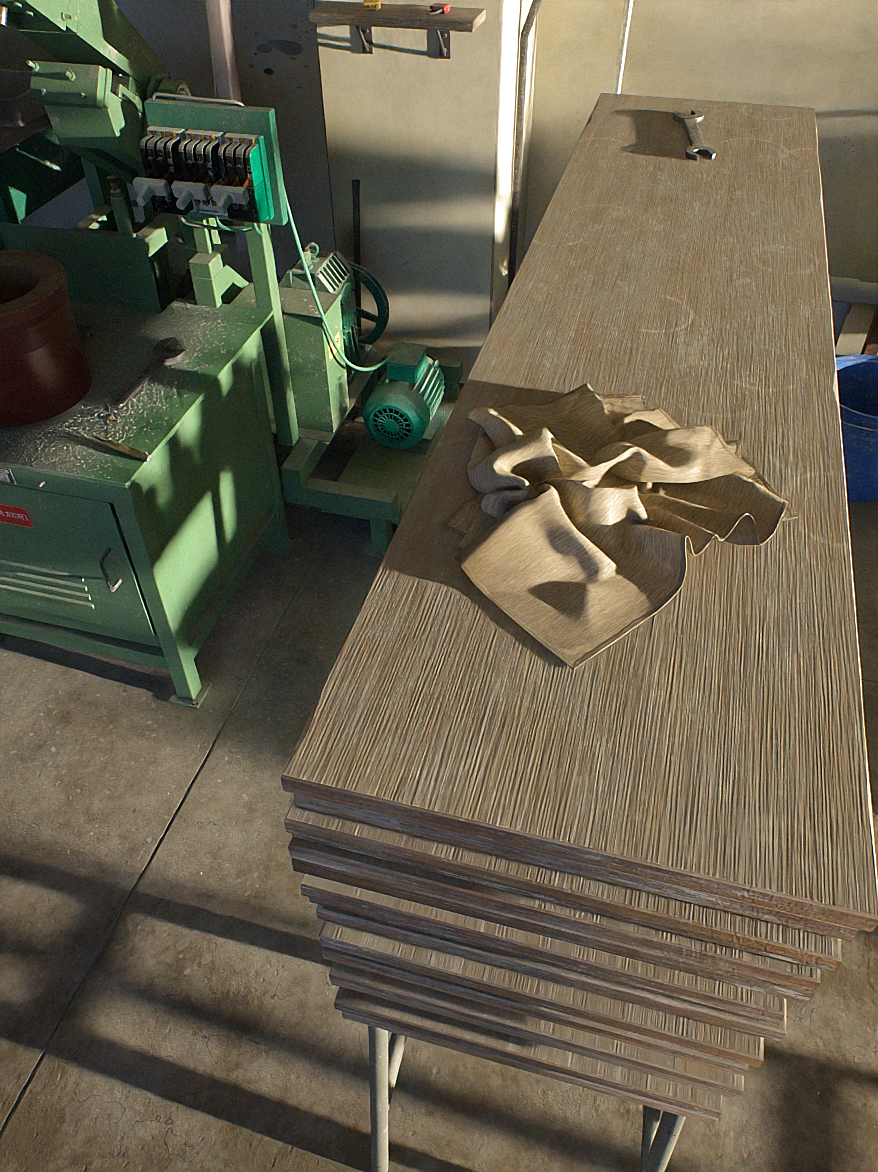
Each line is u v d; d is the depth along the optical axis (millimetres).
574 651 534
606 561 577
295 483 2181
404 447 2427
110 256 1870
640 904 469
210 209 1790
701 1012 547
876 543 2268
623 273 892
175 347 1799
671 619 553
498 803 461
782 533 609
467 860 488
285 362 2077
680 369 762
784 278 880
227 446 1869
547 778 472
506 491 592
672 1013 586
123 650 1876
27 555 1727
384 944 622
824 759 479
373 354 2530
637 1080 667
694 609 559
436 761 480
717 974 492
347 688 517
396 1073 1251
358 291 2648
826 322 817
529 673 523
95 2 1691
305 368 2146
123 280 1903
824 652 533
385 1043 1100
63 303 1580
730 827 450
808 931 457
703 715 500
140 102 1778
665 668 525
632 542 601
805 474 656
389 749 486
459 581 579
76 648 1921
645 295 858
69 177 2433
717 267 899
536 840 450
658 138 1170
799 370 758
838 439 687
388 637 545
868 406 2450
